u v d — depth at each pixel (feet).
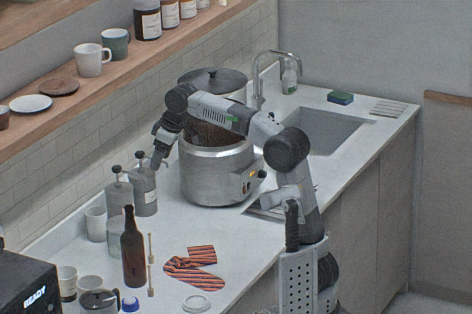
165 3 11.877
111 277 11.312
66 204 11.808
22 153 10.966
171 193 12.871
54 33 11.059
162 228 12.163
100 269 11.454
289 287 9.509
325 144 15.007
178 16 12.060
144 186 12.208
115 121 12.327
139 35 11.735
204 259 11.480
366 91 15.233
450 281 15.830
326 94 15.259
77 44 11.439
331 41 15.164
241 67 14.725
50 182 11.477
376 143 13.857
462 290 15.795
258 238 11.908
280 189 9.298
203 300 10.820
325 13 15.024
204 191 12.378
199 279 11.216
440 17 14.231
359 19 14.813
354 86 15.291
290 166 9.525
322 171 13.235
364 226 14.016
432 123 14.894
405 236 15.614
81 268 11.482
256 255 11.603
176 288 11.095
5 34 9.284
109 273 11.381
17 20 9.570
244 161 12.347
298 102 15.049
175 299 10.921
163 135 10.045
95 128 12.009
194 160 12.250
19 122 10.037
